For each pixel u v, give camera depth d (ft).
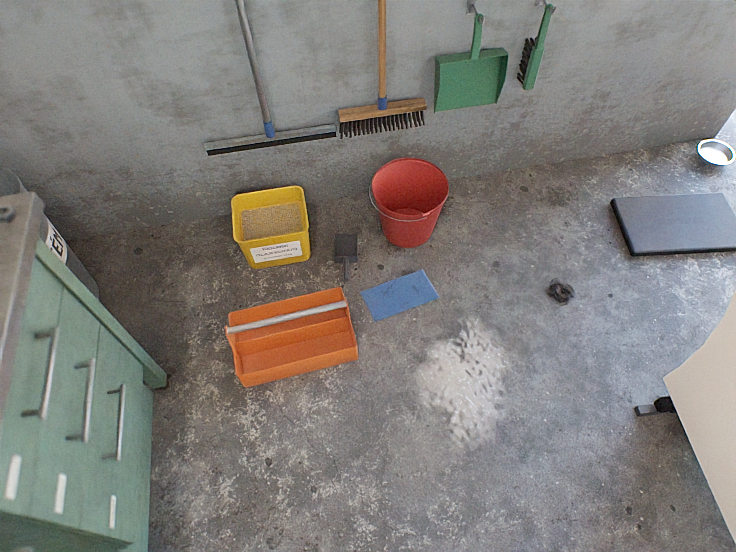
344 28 5.154
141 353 5.115
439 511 5.029
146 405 5.479
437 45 5.511
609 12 5.572
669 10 5.693
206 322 6.199
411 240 6.526
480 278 6.440
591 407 5.547
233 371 5.852
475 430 5.442
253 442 5.423
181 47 5.002
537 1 5.294
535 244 6.705
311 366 5.707
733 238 6.539
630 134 7.266
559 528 4.926
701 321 6.056
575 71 6.152
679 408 5.229
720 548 4.808
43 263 3.639
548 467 5.223
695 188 7.142
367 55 5.453
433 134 6.564
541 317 6.135
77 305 4.012
